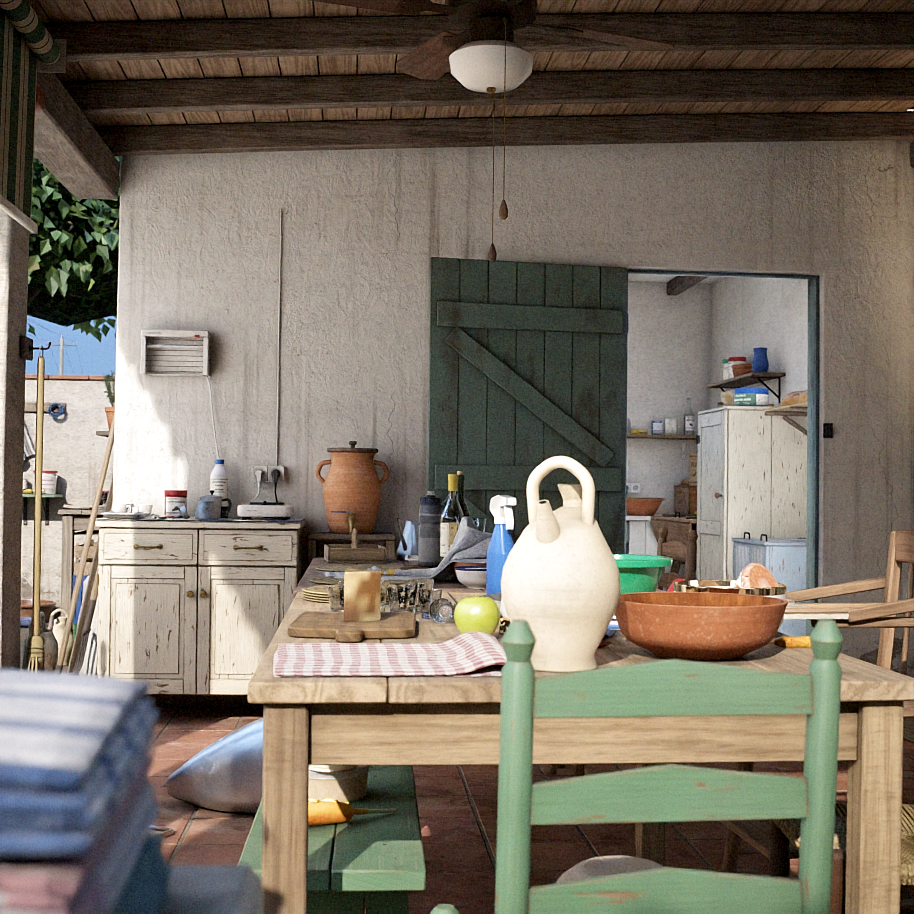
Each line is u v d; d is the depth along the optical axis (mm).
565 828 3860
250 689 1719
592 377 6015
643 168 6119
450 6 3220
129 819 593
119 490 5883
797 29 4692
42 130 4737
